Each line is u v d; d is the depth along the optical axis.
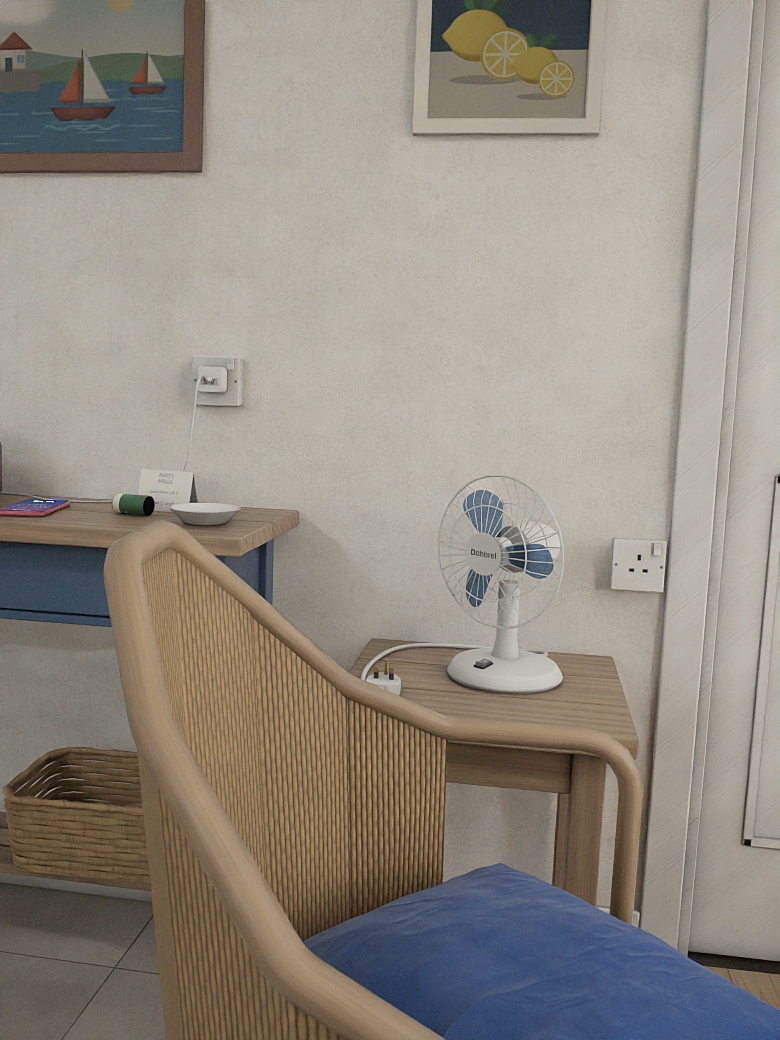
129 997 1.501
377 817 1.061
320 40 1.560
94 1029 1.422
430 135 1.548
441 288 1.578
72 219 1.663
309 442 1.644
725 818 1.638
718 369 1.509
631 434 1.558
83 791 1.685
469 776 1.281
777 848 1.625
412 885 1.076
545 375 1.568
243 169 1.605
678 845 1.610
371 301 1.598
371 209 1.580
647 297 1.528
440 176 1.556
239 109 1.594
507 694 1.356
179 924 0.612
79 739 1.780
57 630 1.761
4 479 1.741
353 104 1.564
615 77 1.496
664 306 1.526
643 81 1.490
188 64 1.580
